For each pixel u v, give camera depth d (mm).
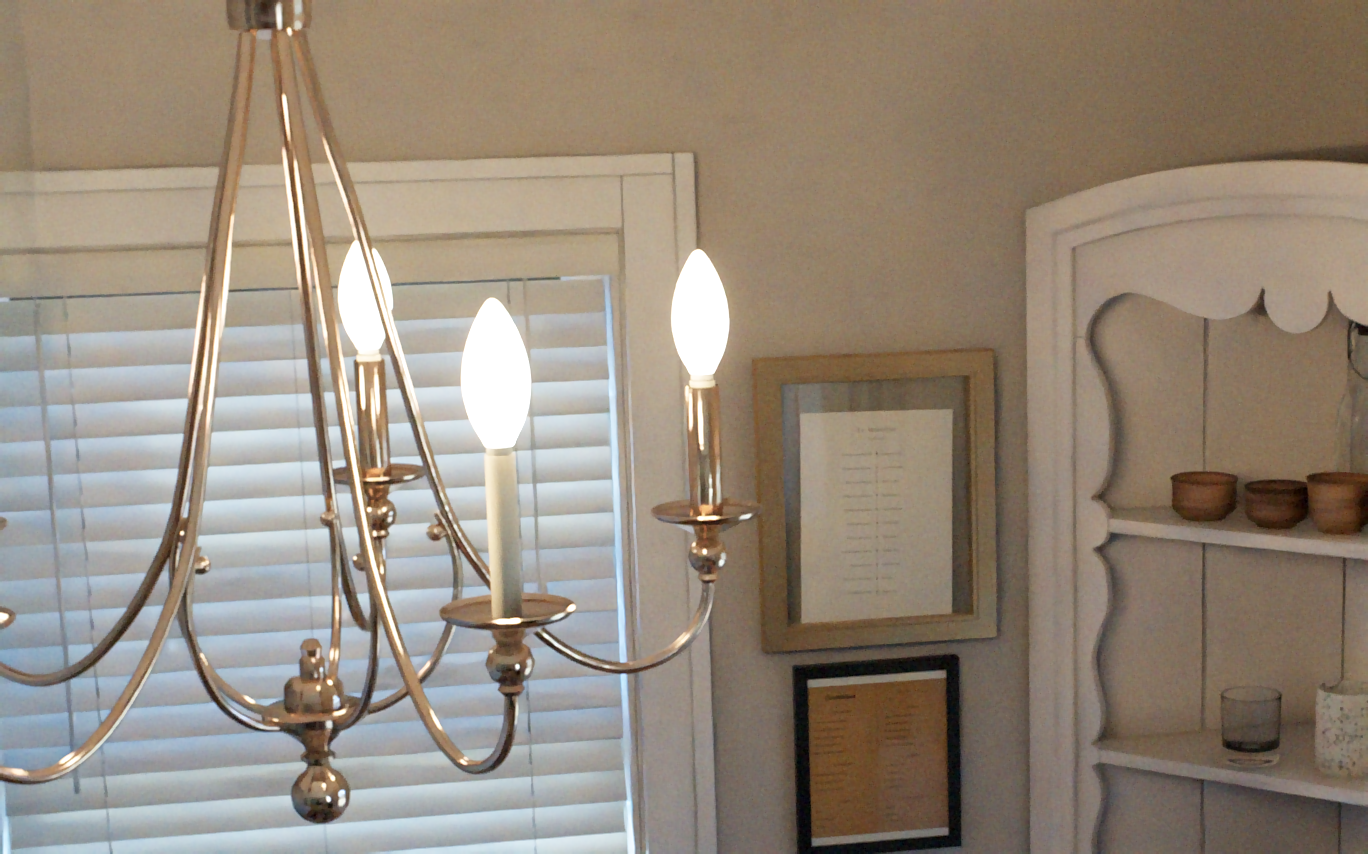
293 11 1549
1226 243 3339
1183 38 3495
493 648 1428
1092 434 3506
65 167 3227
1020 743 3647
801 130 3411
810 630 3509
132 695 1530
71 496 3330
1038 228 3472
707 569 1711
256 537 3403
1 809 3383
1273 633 3678
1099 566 3538
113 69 3216
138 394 3318
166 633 1546
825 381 3450
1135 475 3587
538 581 3455
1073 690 3588
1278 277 3305
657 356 3413
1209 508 3464
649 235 3379
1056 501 3541
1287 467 3633
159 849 3451
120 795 3419
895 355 3460
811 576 3517
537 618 1398
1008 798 3660
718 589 3511
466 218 3325
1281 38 3523
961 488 3555
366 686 1582
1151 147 3515
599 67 3340
